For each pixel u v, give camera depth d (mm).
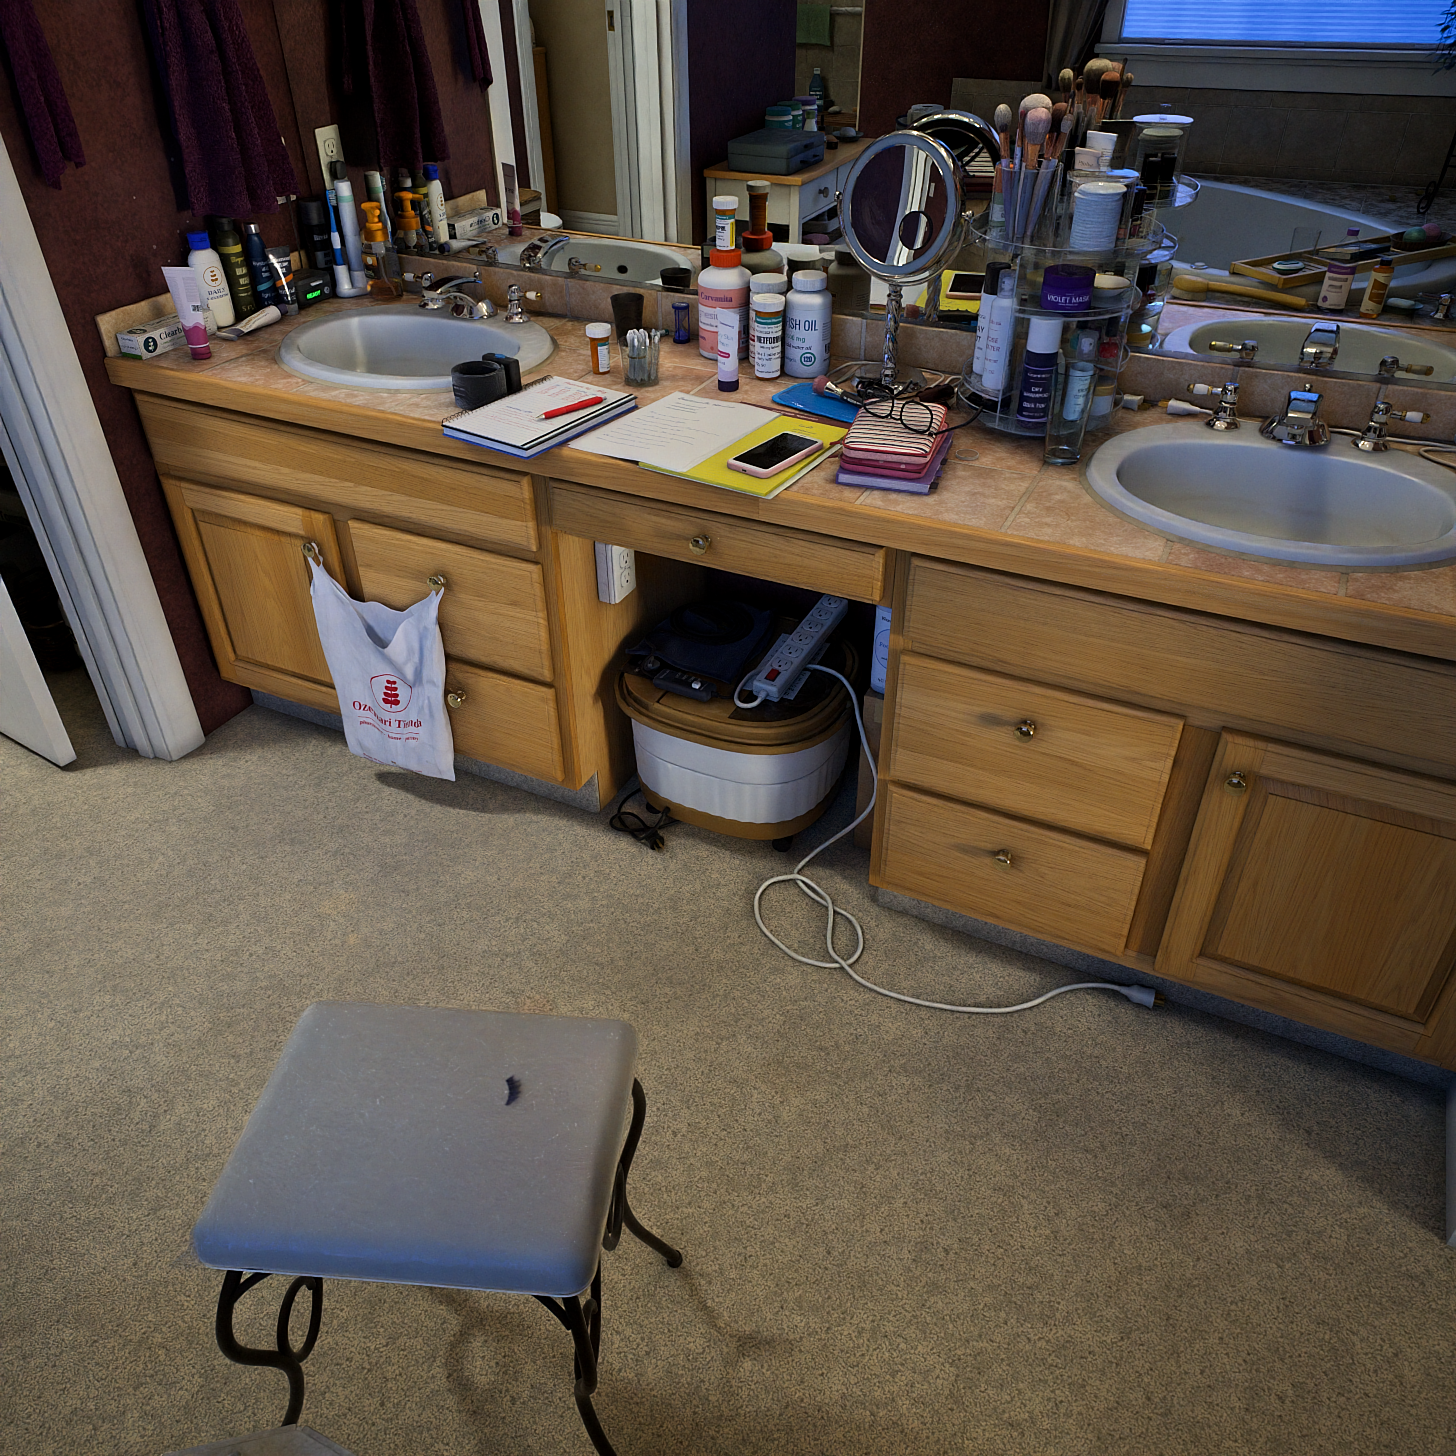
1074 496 1685
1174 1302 1580
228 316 2333
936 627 1714
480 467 1947
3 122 1936
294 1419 1373
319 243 2495
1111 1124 1799
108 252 2145
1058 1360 1520
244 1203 1162
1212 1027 1948
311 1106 1247
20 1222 1691
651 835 2307
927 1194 1706
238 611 2437
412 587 2165
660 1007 1989
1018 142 1645
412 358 2380
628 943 2108
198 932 2142
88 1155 1776
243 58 2207
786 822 2228
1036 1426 1457
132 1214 1697
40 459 2170
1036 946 2060
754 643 2298
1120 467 1746
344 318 2331
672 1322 1561
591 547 2105
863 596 1745
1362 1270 1616
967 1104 1829
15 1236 1674
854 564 1720
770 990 2017
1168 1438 1447
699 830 2356
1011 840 1859
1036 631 1646
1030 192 1685
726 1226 1668
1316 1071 1877
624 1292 1594
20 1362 1536
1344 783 1565
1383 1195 1705
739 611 2389
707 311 2122
